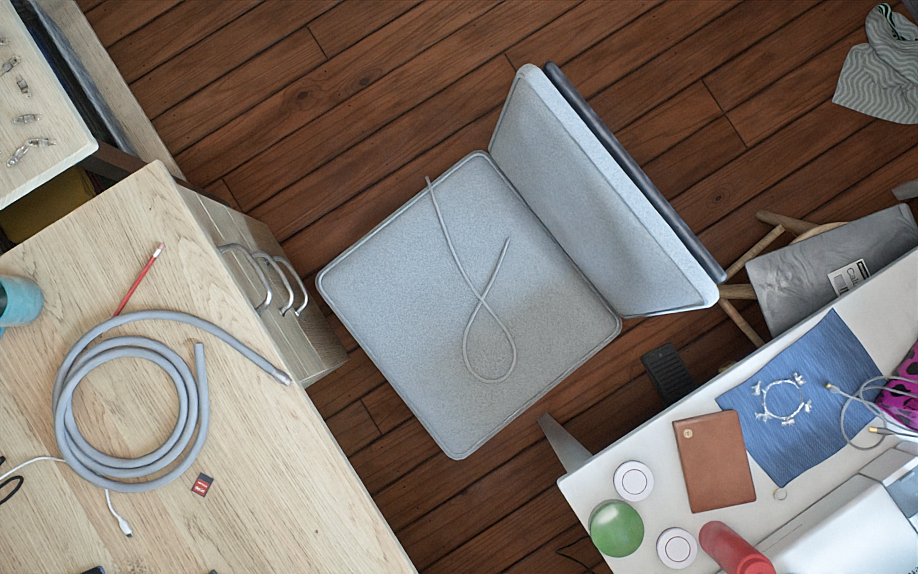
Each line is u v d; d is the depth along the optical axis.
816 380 1.144
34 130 1.052
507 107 1.173
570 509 1.872
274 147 1.921
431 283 1.446
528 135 1.131
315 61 1.934
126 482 1.143
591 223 1.177
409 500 1.872
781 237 1.912
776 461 1.136
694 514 1.133
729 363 1.212
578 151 1.031
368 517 1.141
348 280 1.442
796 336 1.149
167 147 1.920
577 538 1.869
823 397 1.143
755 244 1.911
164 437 1.147
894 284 1.154
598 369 1.891
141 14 1.939
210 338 1.156
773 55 1.939
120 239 1.164
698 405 1.143
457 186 1.454
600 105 1.929
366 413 1.884
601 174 1.025
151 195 1.168
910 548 1.061
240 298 1.159
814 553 1.060
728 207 1.916
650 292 1.146
